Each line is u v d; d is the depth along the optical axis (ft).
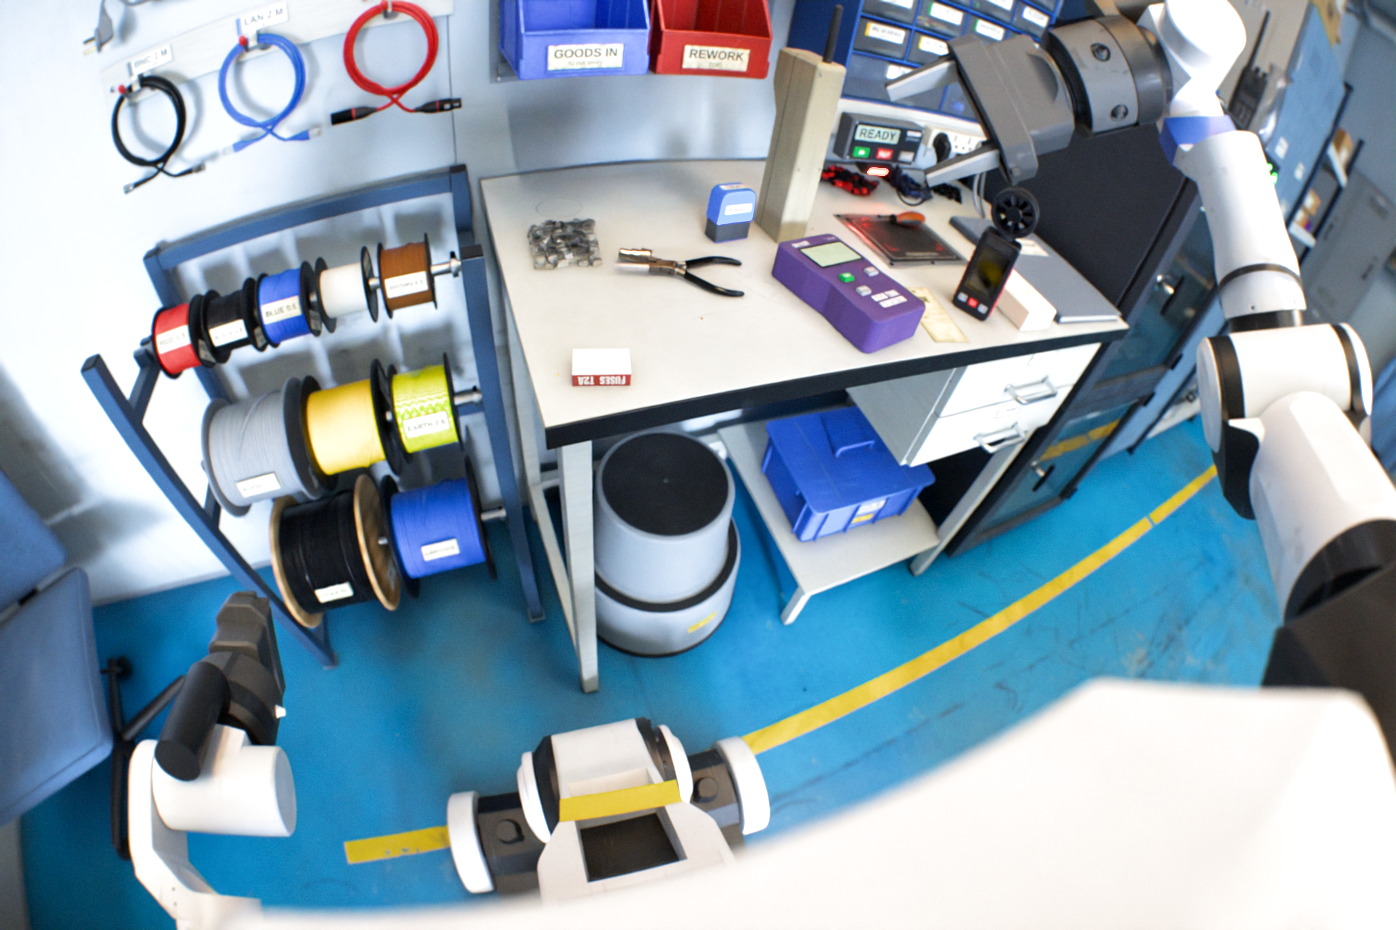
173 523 3.383
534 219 2.353
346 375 3.246
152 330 1.790
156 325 1.821
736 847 2.908
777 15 2.457
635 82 2.566
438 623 4.151
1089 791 0.204
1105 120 0.907
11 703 1.629
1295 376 0.655
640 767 1.775
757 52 1.898
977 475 4.194
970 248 2.755
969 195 3.364
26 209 1.373
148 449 1.827
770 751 3.823
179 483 2.081
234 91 1.727
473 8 1.970
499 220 2.330
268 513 3.783
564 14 2.121
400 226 2.694
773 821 3.492
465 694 3.834
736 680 4.156
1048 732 0.265
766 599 4.619
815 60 1.810
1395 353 4.485
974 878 0.179
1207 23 0.593
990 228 2.027
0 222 1.289
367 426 2.670
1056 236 2.961
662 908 0.201
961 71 1.063
